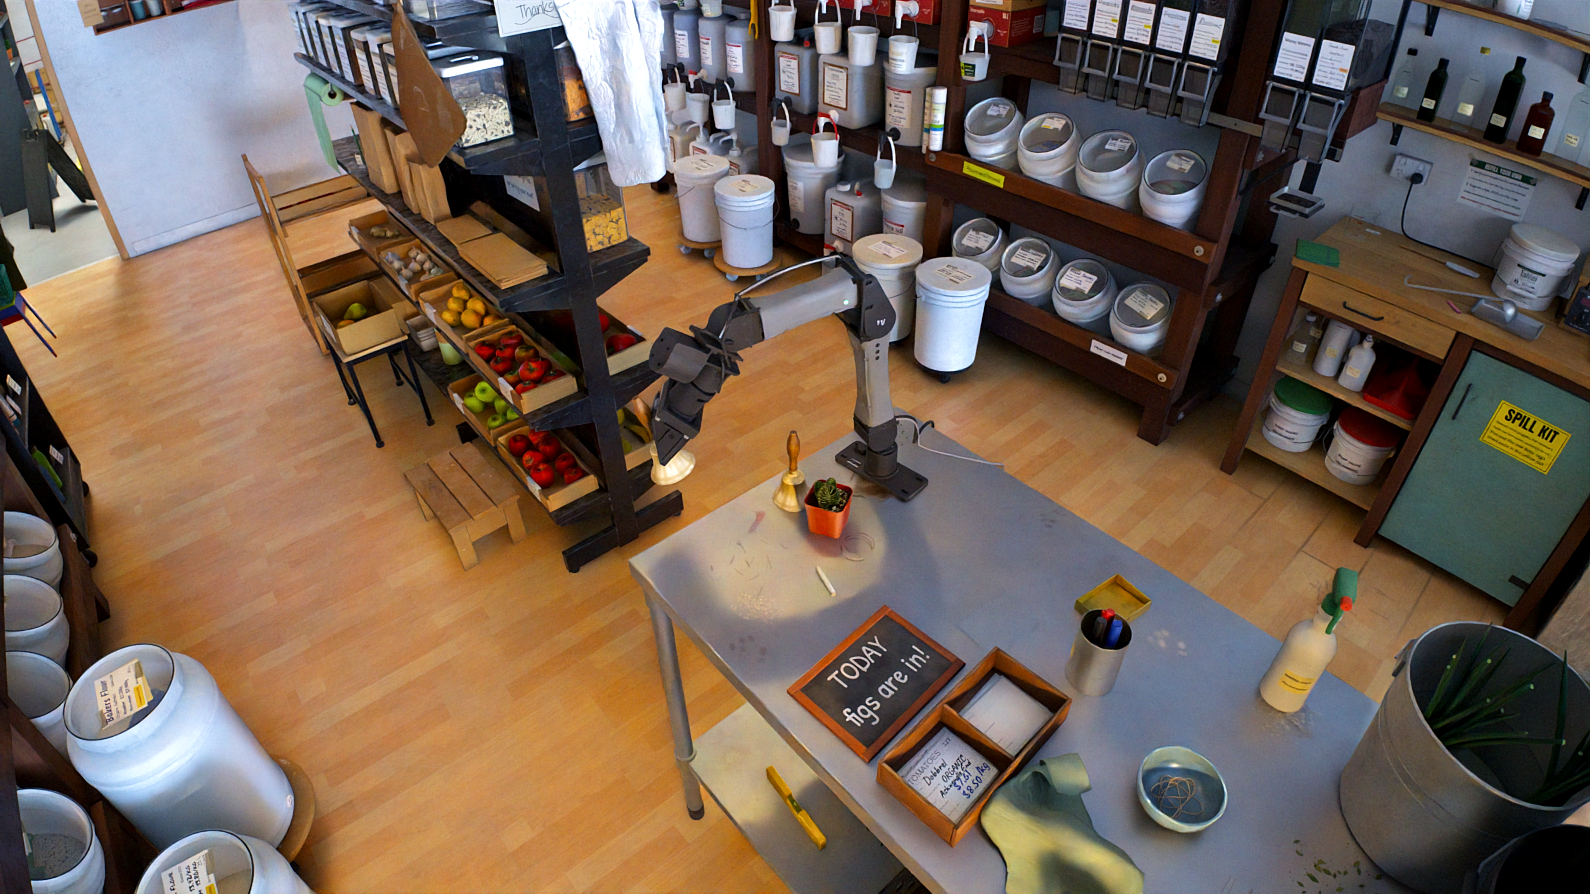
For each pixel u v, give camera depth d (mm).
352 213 5103
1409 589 2469
